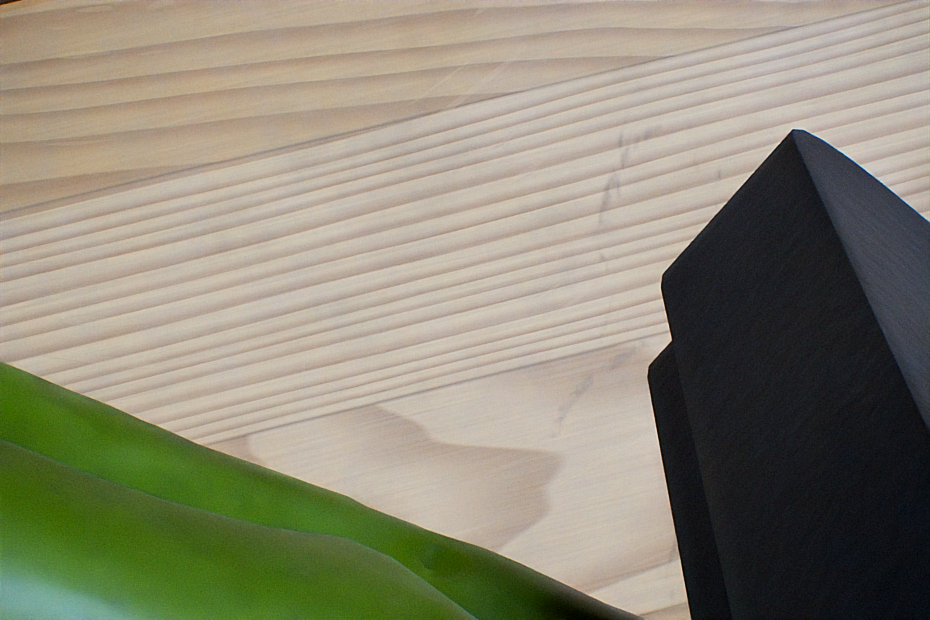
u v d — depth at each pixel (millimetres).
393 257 339
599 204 342
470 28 341
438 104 340
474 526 339
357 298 339
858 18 346
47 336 335
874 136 346
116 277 336
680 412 50
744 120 344
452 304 340
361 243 339
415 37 340
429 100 340
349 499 51
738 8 344
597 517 341
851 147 345
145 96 337
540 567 340
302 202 338
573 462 341
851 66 346
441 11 341
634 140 343
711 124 344
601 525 341
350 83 339
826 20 346
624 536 341
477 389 340
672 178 343
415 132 340
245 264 337
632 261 342
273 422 337
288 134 338
